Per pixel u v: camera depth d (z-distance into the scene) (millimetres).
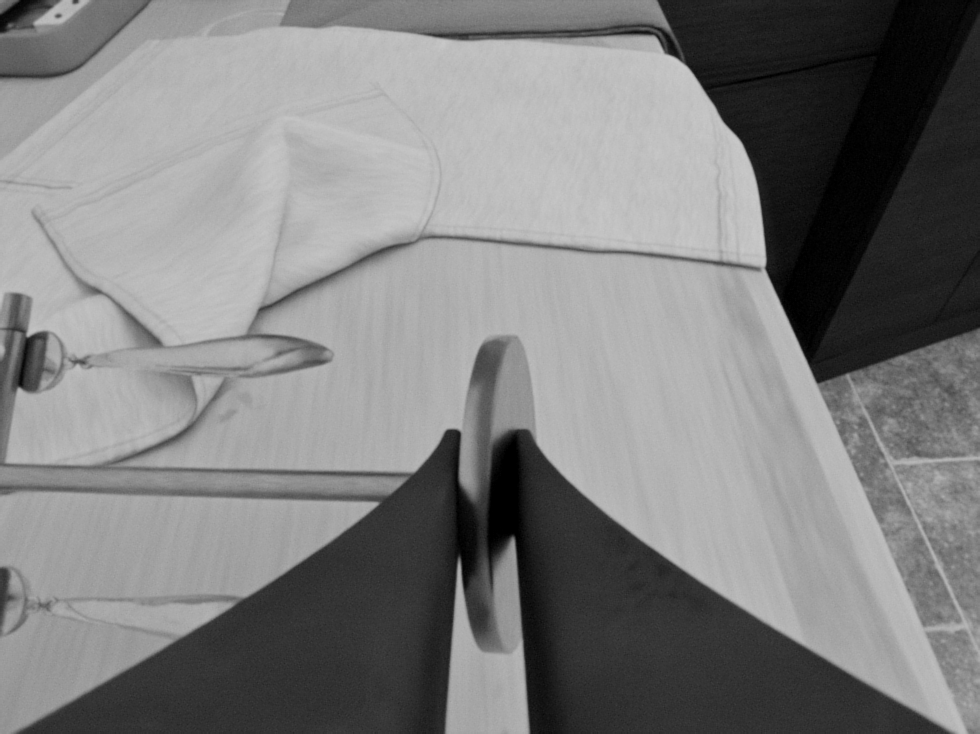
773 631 66
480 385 114
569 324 294
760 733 52
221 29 495
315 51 454
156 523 238
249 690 57
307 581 75
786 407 263
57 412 253
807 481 242
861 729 52
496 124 390
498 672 203
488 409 111
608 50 444
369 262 323
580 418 262
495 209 339
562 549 83
